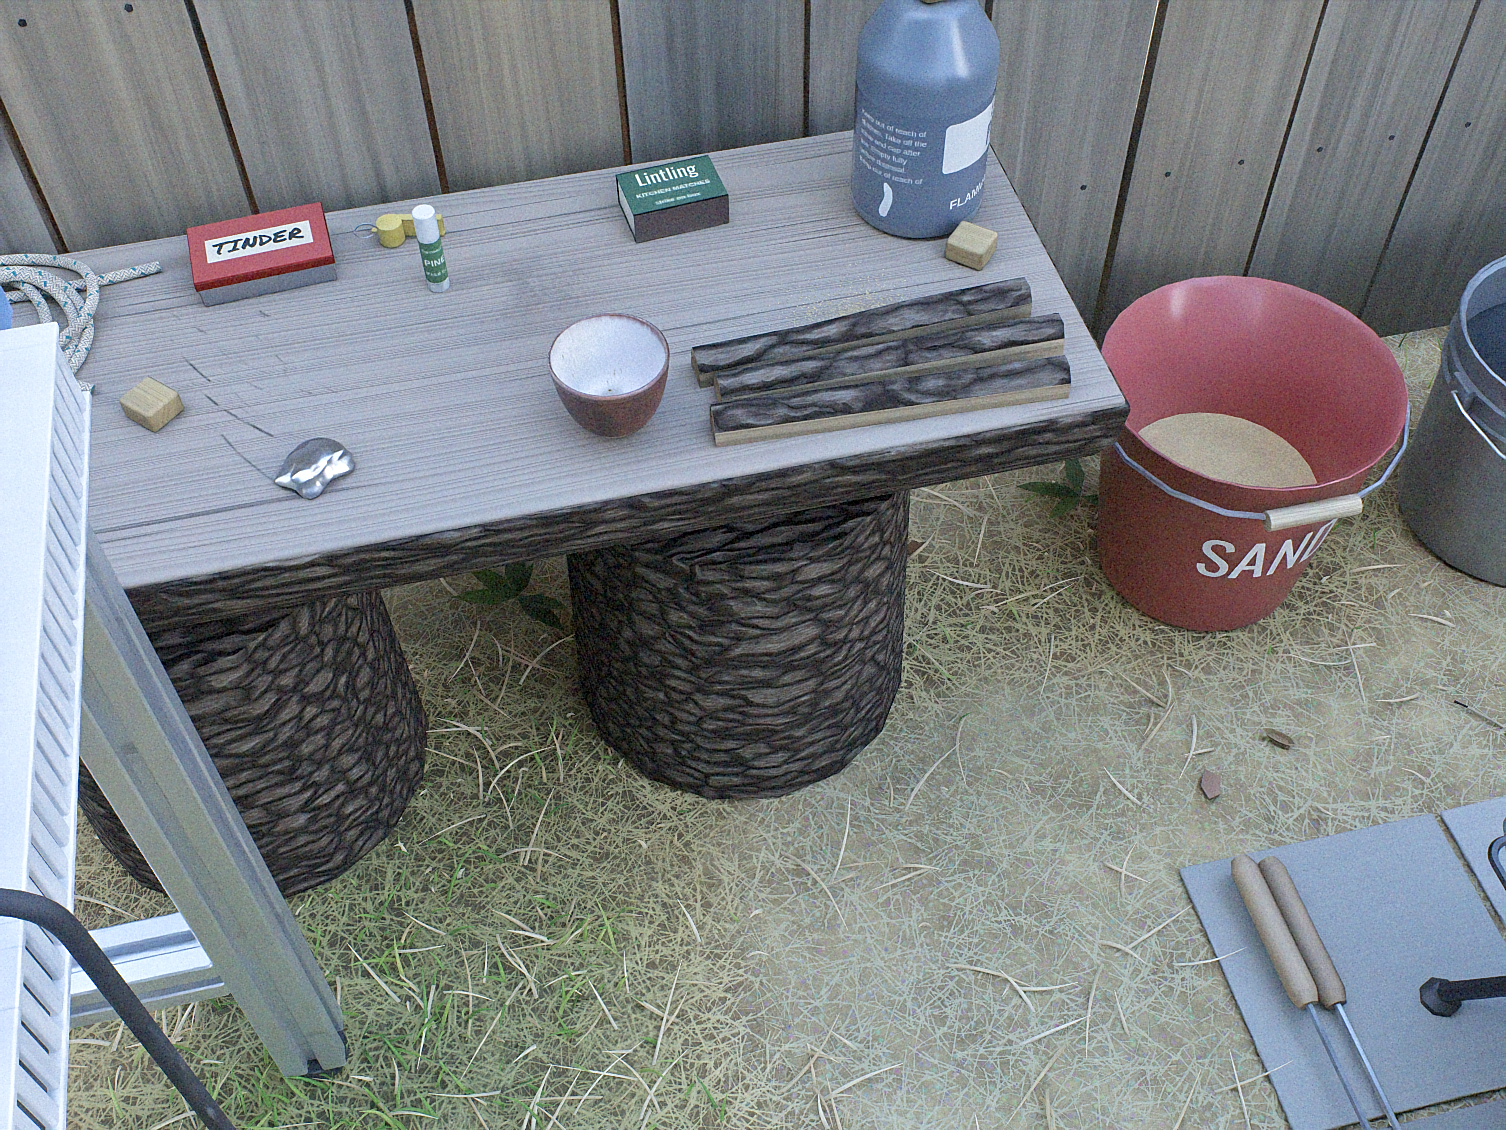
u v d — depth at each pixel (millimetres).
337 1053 1230
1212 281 1466
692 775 1393
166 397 1070
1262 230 1548
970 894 1355
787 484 1064
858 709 1382
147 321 1143
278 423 1079
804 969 1314
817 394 1057
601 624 1304
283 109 1209
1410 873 1351
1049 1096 1248
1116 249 1523
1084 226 1492
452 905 1355
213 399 1094
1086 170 1440
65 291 1147
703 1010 1293
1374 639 1512
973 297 1112
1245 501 1331
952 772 1429
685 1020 1288
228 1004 1303
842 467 1061
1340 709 1465
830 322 1101
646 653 1280
